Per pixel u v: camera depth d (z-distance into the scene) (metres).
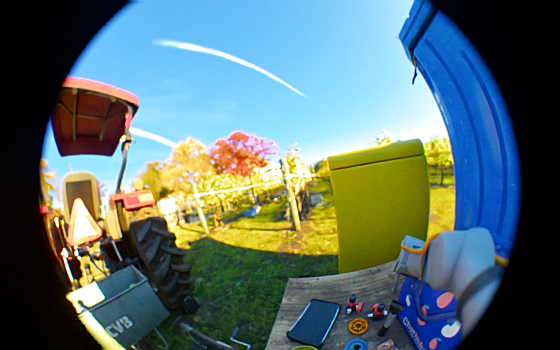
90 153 0.573
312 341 0.232
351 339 0.207
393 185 0.758
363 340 0.177
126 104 0.560
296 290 0.561
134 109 0.727
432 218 1.347
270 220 4.135
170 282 0.687
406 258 0.185
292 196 2.790
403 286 0.239
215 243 2.706
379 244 0.842
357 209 0.943
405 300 0.202
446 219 1.074
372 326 0.224
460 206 0.228
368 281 0.470
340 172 0.993
